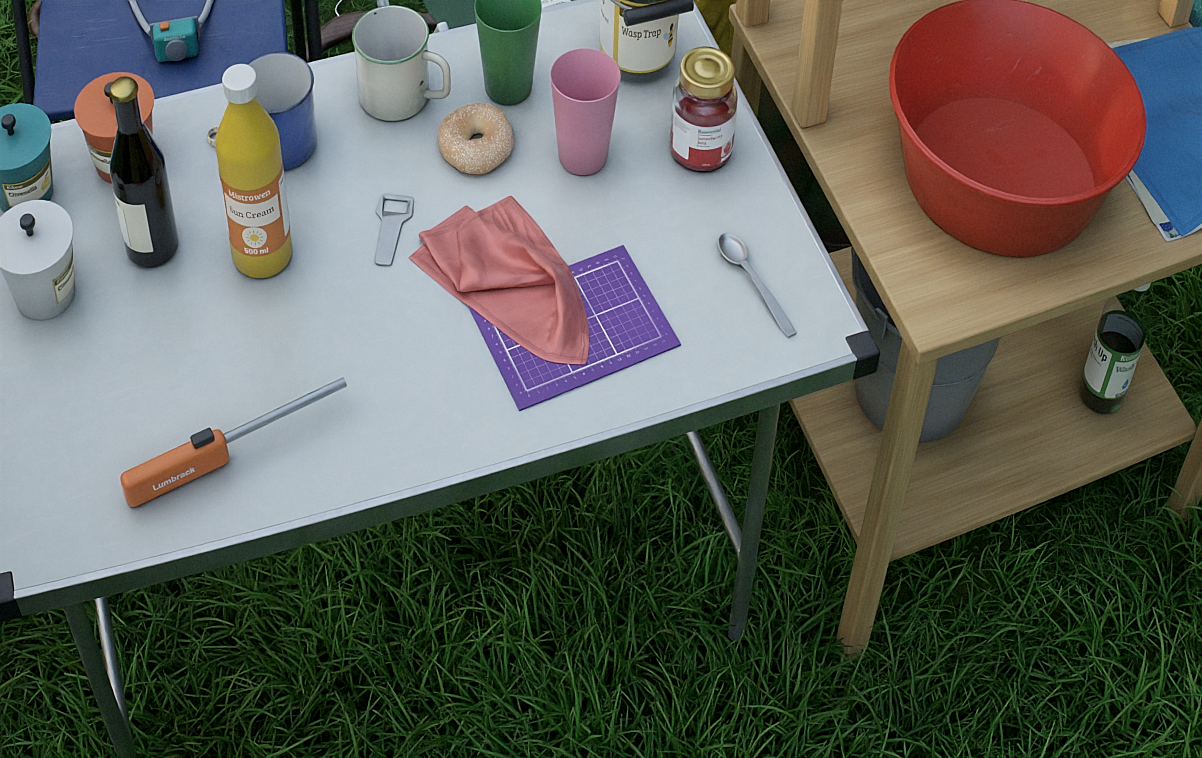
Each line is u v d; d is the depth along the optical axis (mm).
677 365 1663
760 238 1784
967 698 2002
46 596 1439
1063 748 1919
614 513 2165
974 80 1963
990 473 2110
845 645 2043
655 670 2057
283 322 1673
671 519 2222
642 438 1618
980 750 1965
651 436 1621
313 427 1587
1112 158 1850
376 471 1556
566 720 1973
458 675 2011
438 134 1846
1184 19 2087
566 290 1691
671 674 2036
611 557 2131
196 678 1982
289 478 1544
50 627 1990
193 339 1650
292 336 1661
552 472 1597
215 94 1894
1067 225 1767
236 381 1618
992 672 2064
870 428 2154
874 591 1997
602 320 1694
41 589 1435
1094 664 2059
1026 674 2037
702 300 1722
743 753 1988
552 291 1715
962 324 1740
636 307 1708
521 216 1788
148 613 2027
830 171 1886
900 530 2046
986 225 1769
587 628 2027
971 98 1972
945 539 2053
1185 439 2162
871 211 1846
